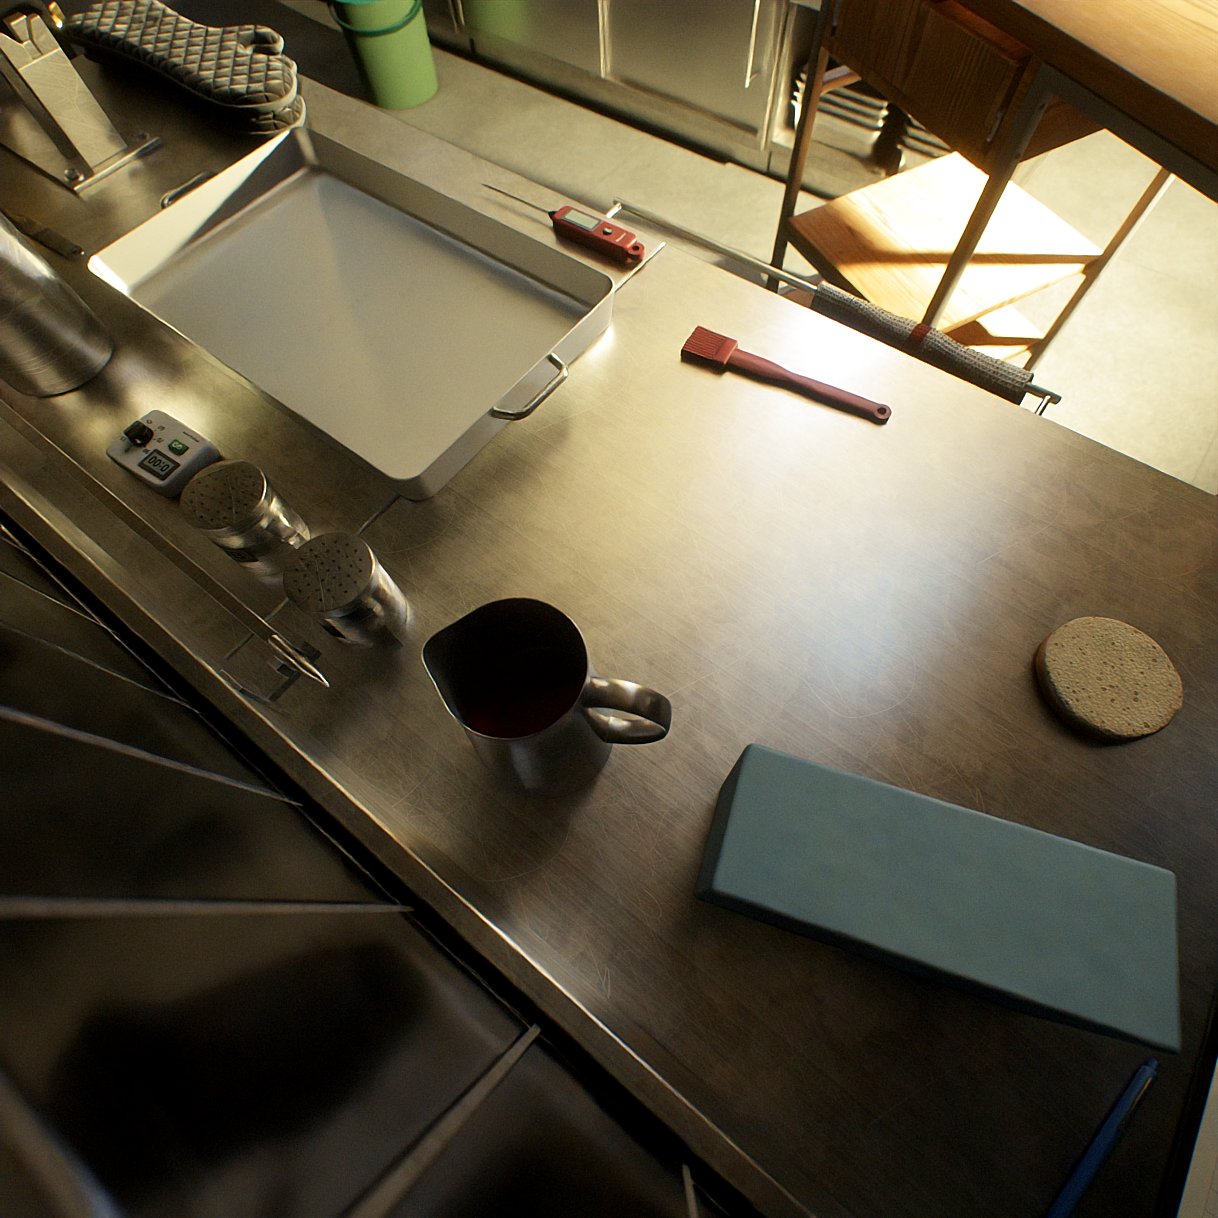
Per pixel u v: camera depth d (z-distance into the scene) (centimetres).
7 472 63.0
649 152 235.5
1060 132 99.5
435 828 52.1
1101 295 197.5
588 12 217.7
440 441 68.5
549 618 43.9
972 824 36.8
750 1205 34.1
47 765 22.2
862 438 67.0
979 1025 45.3
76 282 81.5
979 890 35.4
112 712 32.1
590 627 59.1
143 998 15.4
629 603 60.0
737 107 213.1
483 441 66.9
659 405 69.8
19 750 21.7
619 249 78.0
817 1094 43.9
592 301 75.5
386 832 42.5
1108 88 81.1
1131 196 216.2
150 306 78.8
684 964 47.5
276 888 27.5
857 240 142.1
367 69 241.3
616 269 79.1
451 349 74.1
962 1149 42.4
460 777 53.8
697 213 220.2
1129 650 54.3
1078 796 51.5
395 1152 17.3
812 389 69.0
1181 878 48.8
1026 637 57.3
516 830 51.8
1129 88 79.2
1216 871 48.9
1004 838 36.5
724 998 46.5
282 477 67.5
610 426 68.8
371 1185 15.5
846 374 70.8
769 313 75.1
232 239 83.6
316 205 86.0
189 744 36.9
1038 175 222.4
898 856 36.3
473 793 53.2
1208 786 51.5
